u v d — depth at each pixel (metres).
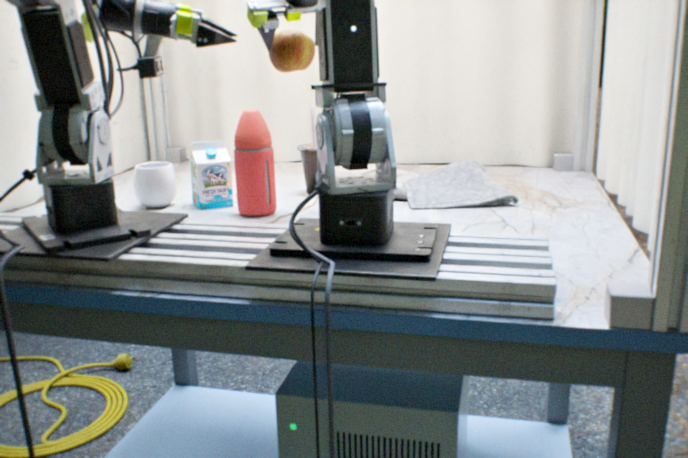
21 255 0.782
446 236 0.800
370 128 0.723
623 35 1.138
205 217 1.103
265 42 1.010
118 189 1.341
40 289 0.794
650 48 0.915
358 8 0.726
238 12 1.544
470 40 1.444
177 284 0.759
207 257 0.768
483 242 0.798
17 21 1.185
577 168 1.403
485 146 1.492
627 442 0.681
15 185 0.810
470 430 1.537
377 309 0.707
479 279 0.674
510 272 0.689
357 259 0.723
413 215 1.083
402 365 0.718
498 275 0.681
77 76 0.795
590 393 2.139
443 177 1.204
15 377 0.764
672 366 0.648
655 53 0.903
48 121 0.809
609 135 1.215
